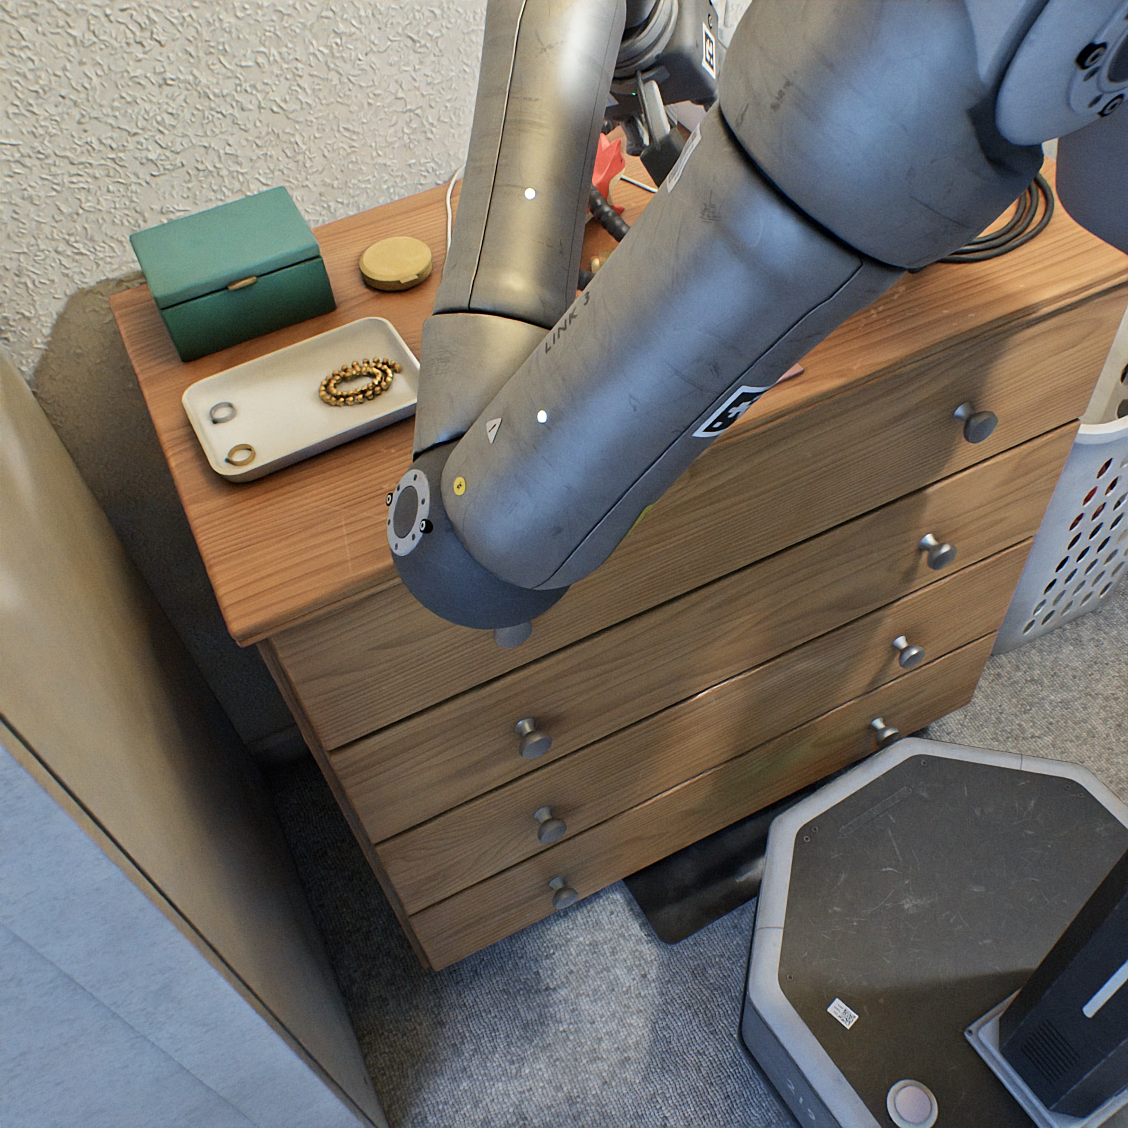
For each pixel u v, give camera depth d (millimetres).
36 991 707
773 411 853
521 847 1203
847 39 321
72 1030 762
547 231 536
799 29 331
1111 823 1235
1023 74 309
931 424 978
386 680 883
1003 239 949
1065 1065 972
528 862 1238
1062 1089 999
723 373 407
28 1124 830
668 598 985
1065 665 1666
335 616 802
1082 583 1752
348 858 1557
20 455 863
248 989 871
